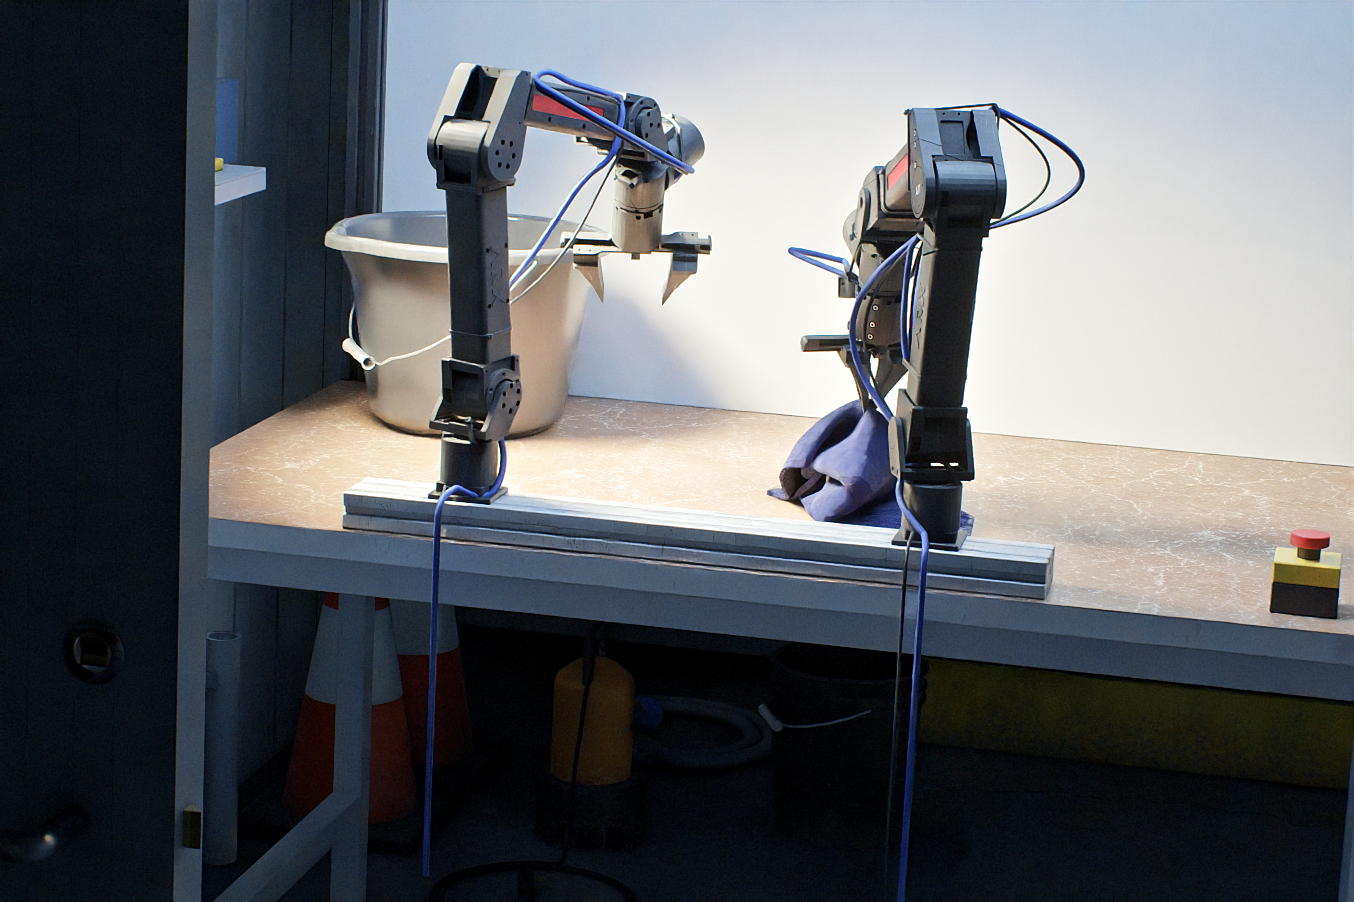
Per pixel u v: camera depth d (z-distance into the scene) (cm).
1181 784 526.1
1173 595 329.6
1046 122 398.4
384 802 480.2
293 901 451.7
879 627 329.1
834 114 404.0
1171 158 395.9
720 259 410.9
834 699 479.6
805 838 487.0
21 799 179.6
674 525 332.1
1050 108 397.9
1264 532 360.2
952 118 323.3
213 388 460.1
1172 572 339.4
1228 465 395.6
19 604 177.3
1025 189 400.6
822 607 329.0
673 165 339.3
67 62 170.4
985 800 512.5
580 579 334.1
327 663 478.4
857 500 350.8
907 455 327.6
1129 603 325.4
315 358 503.7
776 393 412.7
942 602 326.1
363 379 420.4
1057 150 398.8
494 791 504.5
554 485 365.6
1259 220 395.0
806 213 407.2
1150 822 505.8
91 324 173.0
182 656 176.1
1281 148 392.7
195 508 175.8
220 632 462.5
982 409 407.2
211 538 342.4
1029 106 398.5
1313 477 391.1
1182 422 401.9
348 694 428.5
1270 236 395.1
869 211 343.8
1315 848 497.4
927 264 322.2
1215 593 331.4
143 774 177.4
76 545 175.8
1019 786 520.7
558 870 469.1
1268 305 396.8
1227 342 398.8
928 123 320.9
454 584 338.4
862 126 403.5
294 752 484.1
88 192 171.6
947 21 398.6
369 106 413.0
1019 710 536.1
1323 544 324.1
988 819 503.2
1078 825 502.5
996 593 325.9
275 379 486.1
